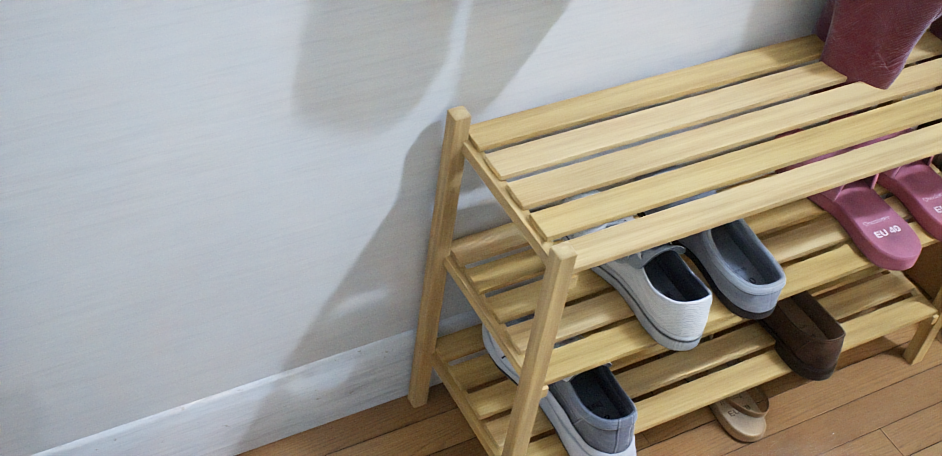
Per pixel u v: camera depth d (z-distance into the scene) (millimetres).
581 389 1753
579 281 1664
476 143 1525
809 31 1783
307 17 1335
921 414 2005
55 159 1305
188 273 1517
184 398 1679
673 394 1809
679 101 1622
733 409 1944
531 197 1471
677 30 1642
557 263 1375
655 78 1649
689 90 1642
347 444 1844
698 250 1685
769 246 1749
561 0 1501
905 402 2018
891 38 1629
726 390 1825
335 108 1446
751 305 1631
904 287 2009
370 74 1435
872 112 1652
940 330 2134
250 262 1557
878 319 1955
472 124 1547
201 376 1664
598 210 1469
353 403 1862
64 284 1433
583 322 1616
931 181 1842
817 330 1884
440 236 1642
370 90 1453
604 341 1598
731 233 1727
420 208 1642
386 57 1429
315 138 1463
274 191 1491
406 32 1417
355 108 1461
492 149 1629
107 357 1551
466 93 1533
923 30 1607
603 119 1696
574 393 1678
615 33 1588
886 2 1617
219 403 1714
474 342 1833
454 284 1794
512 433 1604
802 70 1697
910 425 1987
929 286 2179
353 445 1845
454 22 1442
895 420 1991
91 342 1519
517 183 1484
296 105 1414
